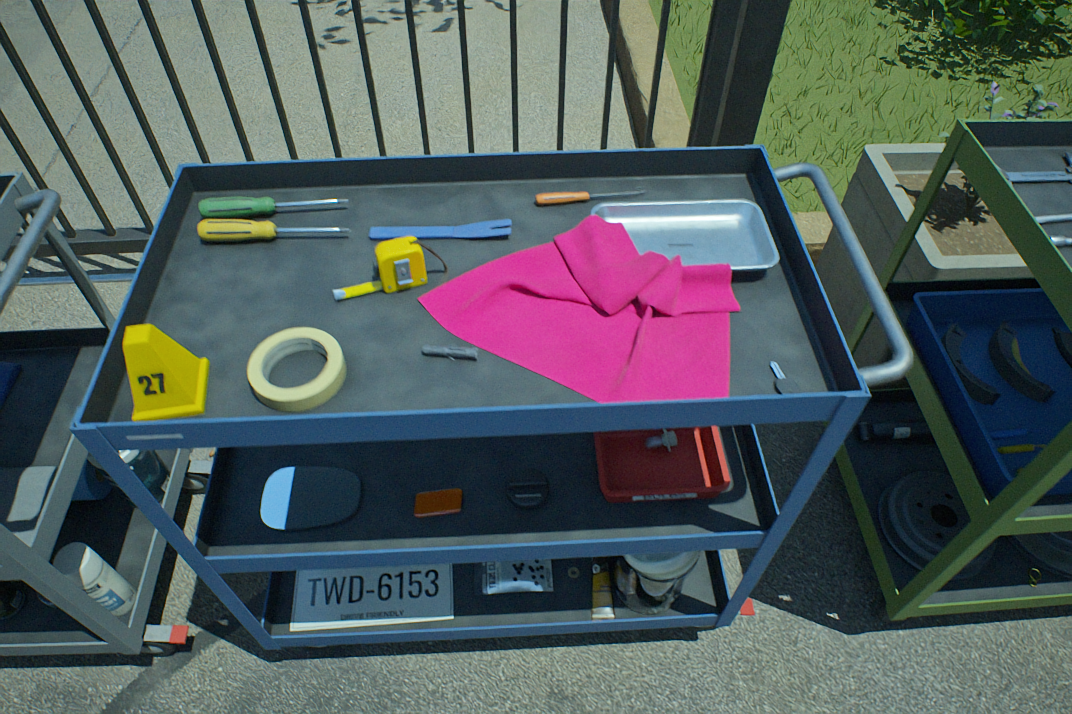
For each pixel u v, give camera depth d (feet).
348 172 3.542
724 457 3.929
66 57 5.209
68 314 6.668
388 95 8.981
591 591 4.603
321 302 3.113
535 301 3.113
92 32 10.086
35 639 4.380
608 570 4.625
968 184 5.214
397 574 4.664
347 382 2.844
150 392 2.653
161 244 3.216
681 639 4.831
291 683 4.644
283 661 4.730
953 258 4.778
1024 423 4.011
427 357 2.924
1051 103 4.726
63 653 4.317
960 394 3.936
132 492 2.858
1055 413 4.054
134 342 2.522
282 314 3.069
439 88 9.080
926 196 3.929
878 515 4.904
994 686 4.620
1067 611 4.926
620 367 2.886
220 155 8.208
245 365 2.896
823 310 2.927
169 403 2.704
